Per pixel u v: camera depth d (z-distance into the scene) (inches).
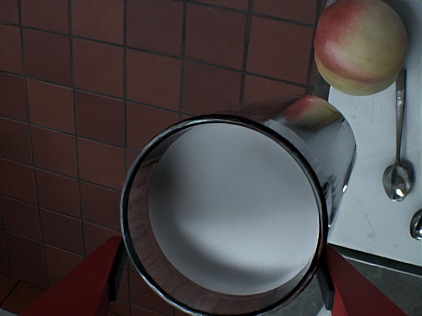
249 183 8.74
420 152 25.63
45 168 84.66
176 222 9.07
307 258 8.62
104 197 83.89
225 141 8.74
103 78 74.49
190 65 70.09
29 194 88.20
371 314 7.16
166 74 71.61
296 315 32.23
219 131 8.73
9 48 76.57
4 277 98.94
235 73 68.89
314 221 8.57
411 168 26.12
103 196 83.86
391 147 25.94
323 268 8.47
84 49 73.28
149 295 90.81
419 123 25.02
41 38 74.36
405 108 24.90
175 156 8.92
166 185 9.02
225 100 70.95
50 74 76.60
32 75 77.54
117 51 72.05
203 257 9.04
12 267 97.88
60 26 72.70
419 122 25.00
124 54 72.02
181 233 9.08
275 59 66.63
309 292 31.17
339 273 8.22
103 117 77.34
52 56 75.17
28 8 72.79
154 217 9.06
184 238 9.07
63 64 75.26
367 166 26.73
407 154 25.87
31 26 73.94
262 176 8.68
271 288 8.76
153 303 91.42
